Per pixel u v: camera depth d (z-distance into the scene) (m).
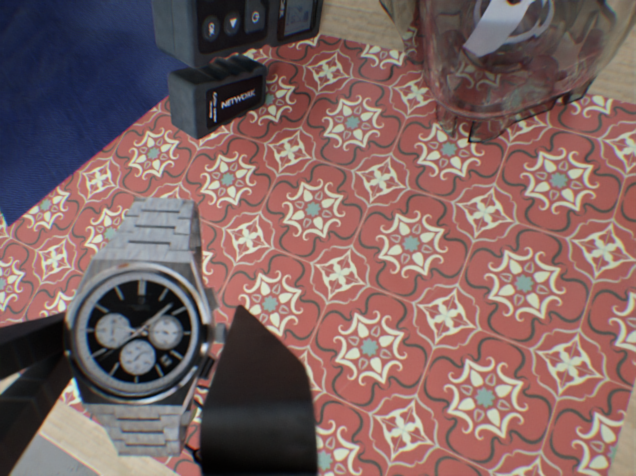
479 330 0.240
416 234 0.263
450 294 0.249
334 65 0.310
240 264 0.281
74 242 0.313
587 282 0.236
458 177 0.268
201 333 0.122
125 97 0.341
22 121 0.357
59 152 0.339
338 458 0.237
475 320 0.242
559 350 0.229
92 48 0.364
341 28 0.319
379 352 0.248
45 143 0.344
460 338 0.241
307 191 0.286
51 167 0.336
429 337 0.245
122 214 0.311
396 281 0.257
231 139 0.310
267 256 0.279
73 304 0.120
